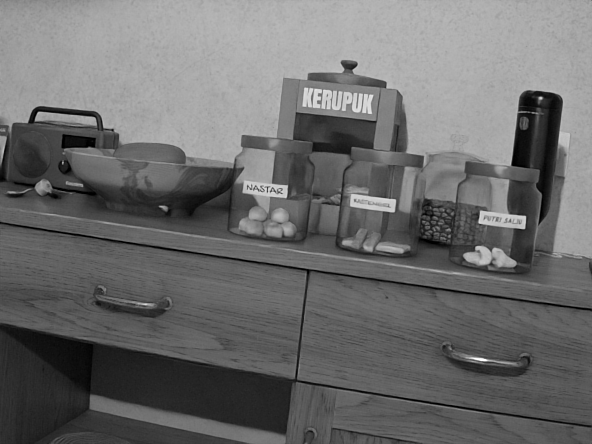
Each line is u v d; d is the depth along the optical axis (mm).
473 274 1112
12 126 1625
